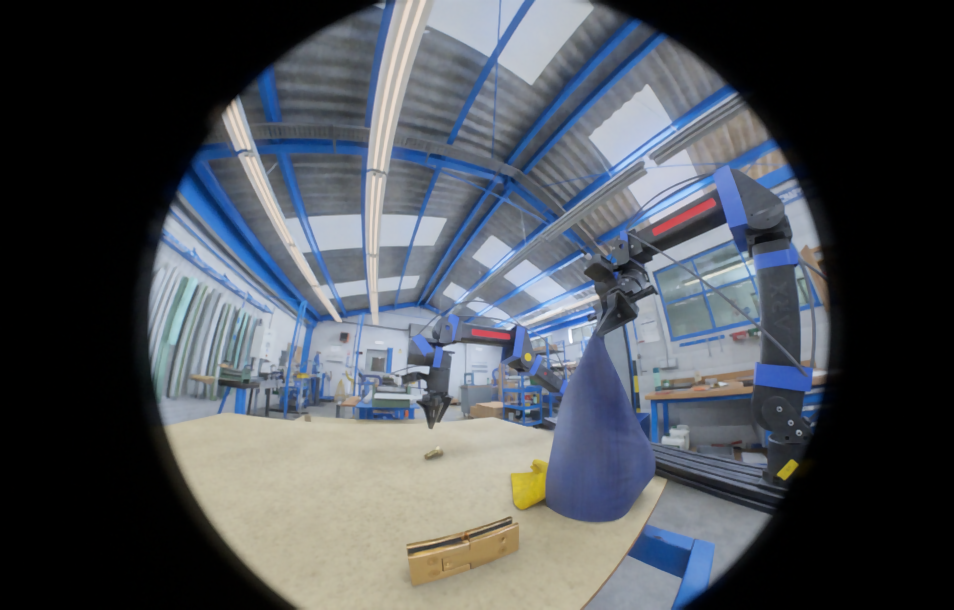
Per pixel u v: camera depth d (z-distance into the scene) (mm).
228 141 655
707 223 195
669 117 1249
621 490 182
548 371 598
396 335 7561
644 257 323
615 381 254
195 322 1089
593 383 264
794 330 89
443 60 978
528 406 3364
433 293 6949
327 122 1136
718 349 1212
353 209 2482
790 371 88
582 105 1535
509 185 2795
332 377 5841
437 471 359
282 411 2890
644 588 337
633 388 2021
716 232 1221
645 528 232
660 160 1170
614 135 1769
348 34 498
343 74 786
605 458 208
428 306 8224
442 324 471
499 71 1175
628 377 2099
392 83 746
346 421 1282
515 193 3101
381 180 1532
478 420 916
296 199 1707
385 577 97
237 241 1613
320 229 2616
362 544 131
